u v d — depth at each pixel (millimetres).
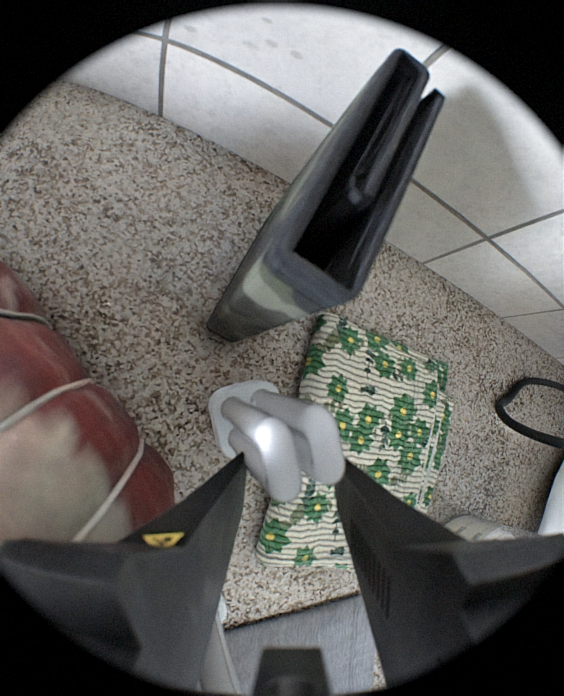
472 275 229
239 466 106
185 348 177
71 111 157
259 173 196
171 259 176
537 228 159
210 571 78
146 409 169
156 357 172
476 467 255
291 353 199
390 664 62
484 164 136
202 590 72
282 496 86
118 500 92
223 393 147
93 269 162
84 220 160
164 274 175
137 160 171
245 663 177
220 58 127
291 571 194
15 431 71
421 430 217
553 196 133
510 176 136
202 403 179
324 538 185
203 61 131
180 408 175
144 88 155
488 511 261
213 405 146
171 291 176
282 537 173
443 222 188
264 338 194
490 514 262
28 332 97
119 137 167
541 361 295
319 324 196
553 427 302
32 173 150
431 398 221
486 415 261
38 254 152
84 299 160
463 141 129
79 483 79
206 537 76
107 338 163
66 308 157
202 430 179
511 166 130
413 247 225
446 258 222
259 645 180
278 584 191
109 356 164
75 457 81
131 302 168
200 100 156
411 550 56
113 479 93
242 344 189
